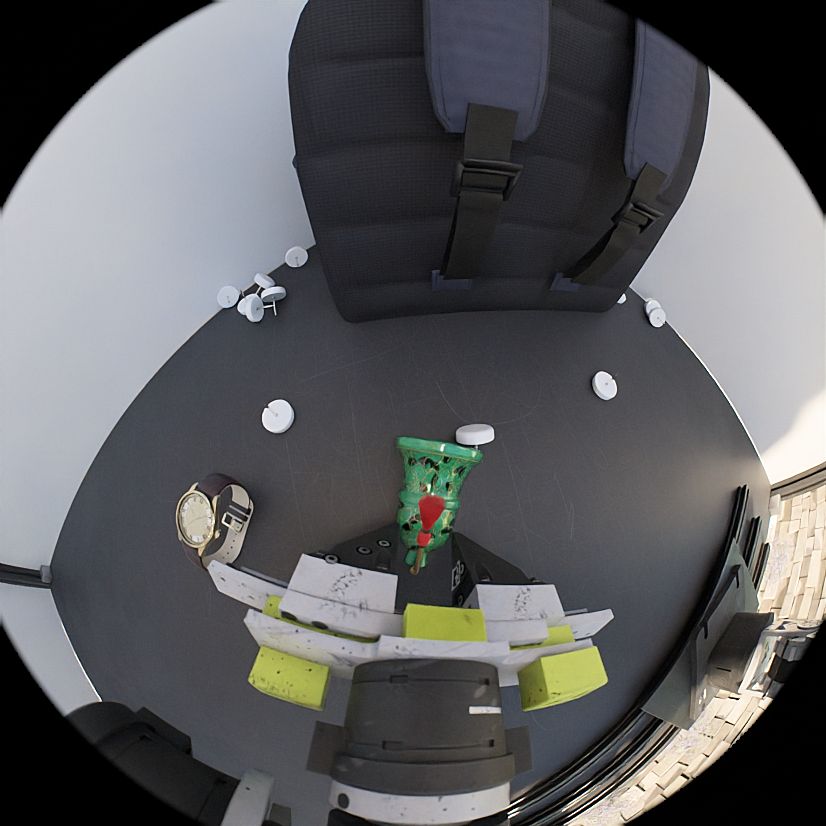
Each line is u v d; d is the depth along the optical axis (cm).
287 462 21.7
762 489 17.7
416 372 24.7
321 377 24.6
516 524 19.8
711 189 9.3
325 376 24.7
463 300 25.2
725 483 19.3
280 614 7.9
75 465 17.7
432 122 9.4
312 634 7.2
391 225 16.7
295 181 22.9
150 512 19.2
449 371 24.7
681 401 23.8
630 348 26.4
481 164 9.3
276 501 20.5
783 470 14.3
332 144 10.0
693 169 7.0
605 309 27.5
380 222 16.4
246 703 12.4
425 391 24.0
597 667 5.9
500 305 26.5
